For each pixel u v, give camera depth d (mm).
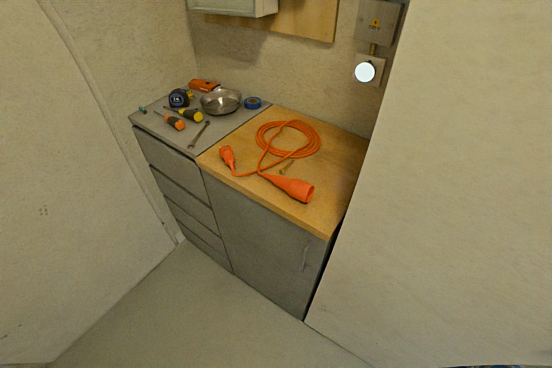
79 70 649
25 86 570
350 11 562
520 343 378
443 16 196
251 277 1119
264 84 888
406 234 392
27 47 546
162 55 880
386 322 626
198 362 1033
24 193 661
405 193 346
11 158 605
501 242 291
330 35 617
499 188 255
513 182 241
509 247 288
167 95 959
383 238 432
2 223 649
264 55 805
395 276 478
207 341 1102
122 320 1141
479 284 355
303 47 705
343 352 1074
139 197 1067
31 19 534
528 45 177
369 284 556
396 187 350
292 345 1101
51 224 761
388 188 360
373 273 518
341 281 627
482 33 187
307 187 547
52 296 866
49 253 792
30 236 720
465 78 215
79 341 1063
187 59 985
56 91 625
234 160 653
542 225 249
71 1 587
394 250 433
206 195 814
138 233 1146
